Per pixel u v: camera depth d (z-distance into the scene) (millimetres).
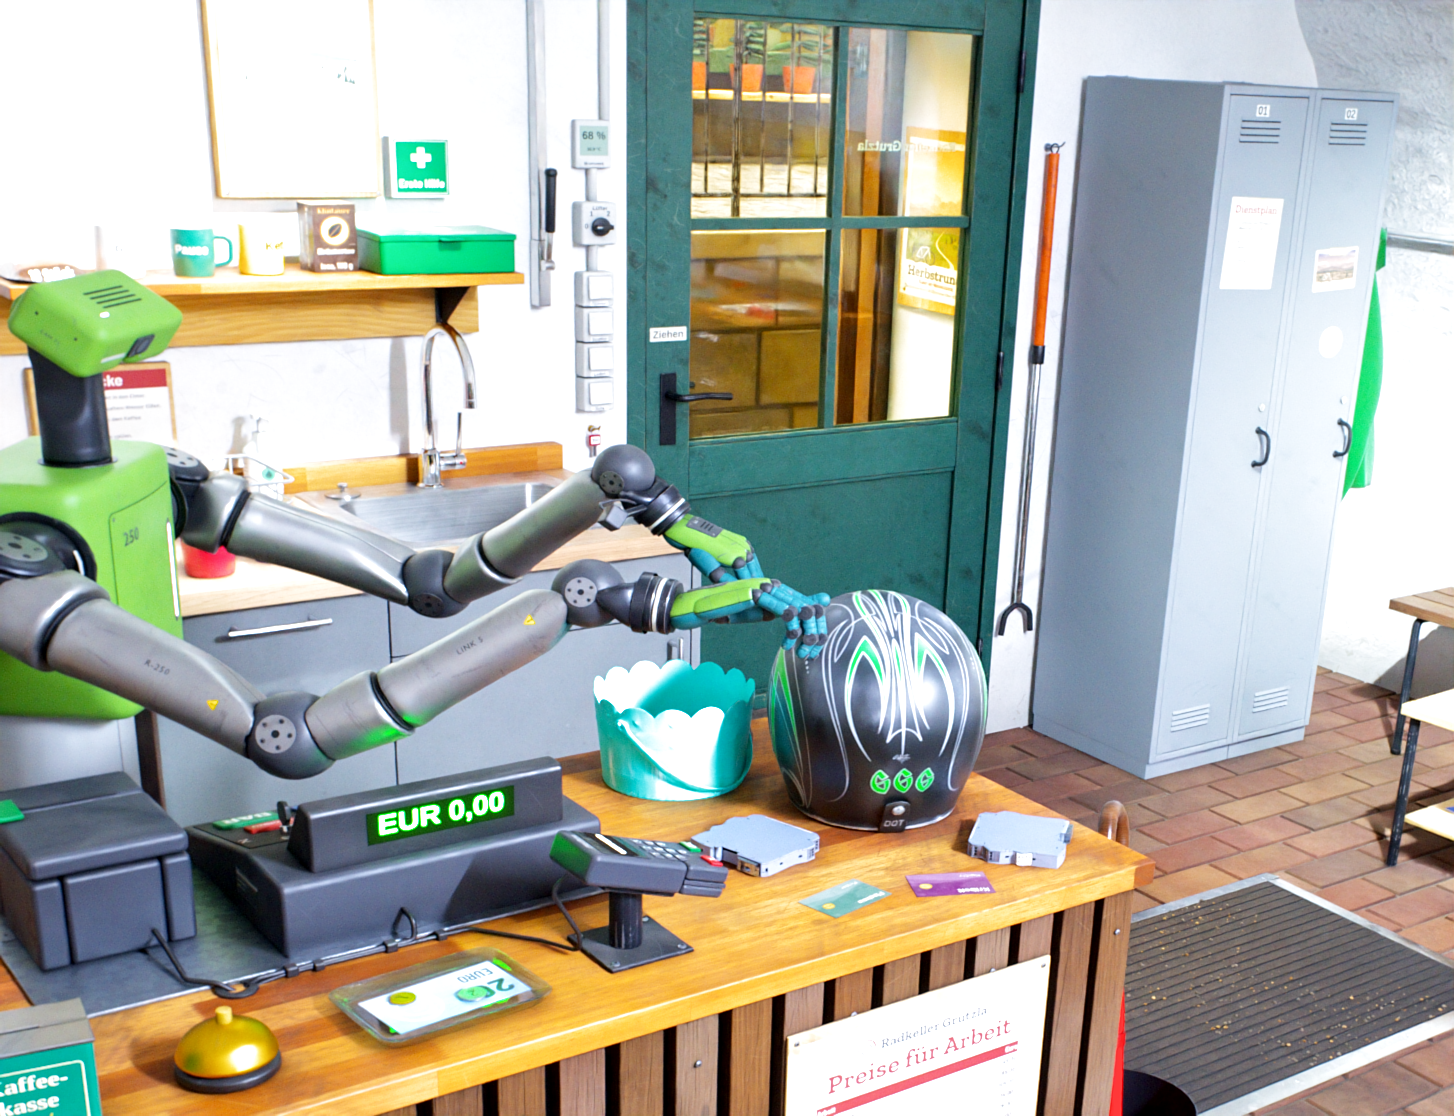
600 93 3801
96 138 3276
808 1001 1872
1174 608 4680
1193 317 4407
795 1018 1869
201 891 1902
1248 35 4838
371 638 3266
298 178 3475
